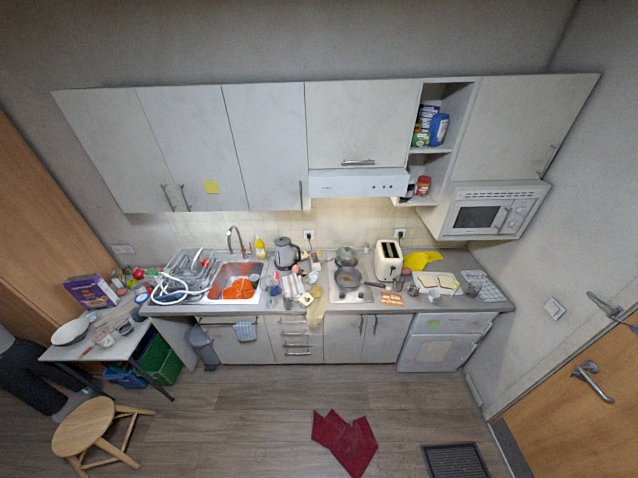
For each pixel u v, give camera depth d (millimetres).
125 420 1748
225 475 1494
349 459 1536
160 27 1104
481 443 1588
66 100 1018
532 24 1092
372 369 1998
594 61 987
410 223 1753
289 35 1119
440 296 1490
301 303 1443
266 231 1803
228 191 1276
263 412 1766
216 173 1215
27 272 1392
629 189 882
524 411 1367
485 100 1012
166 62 1184
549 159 1126
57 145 1432
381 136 1102
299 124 1072
